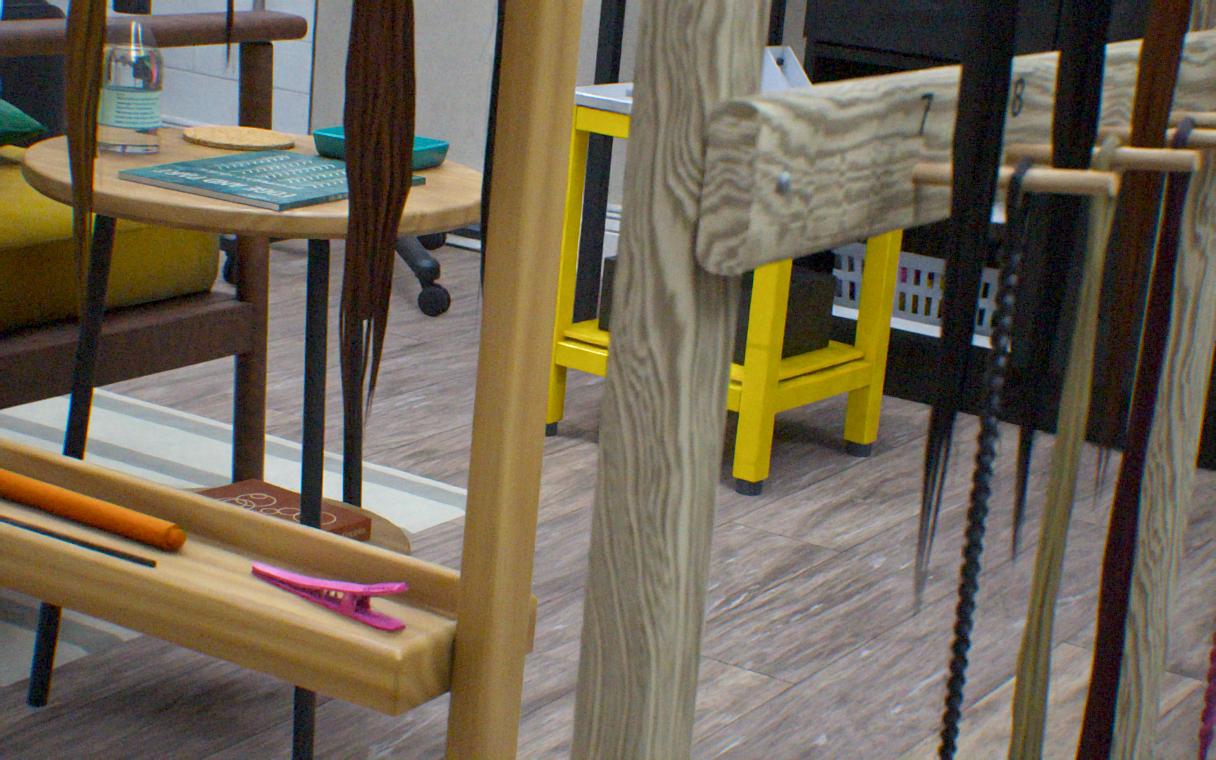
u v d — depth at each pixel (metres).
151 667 2.306
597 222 3.793
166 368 2.401
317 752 2.145
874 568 2.798
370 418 3.232
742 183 0.778
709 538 0.844
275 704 2.243
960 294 0.830
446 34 4.384
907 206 0.885
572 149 3.119
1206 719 1.240
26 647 2.317
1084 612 2.715
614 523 0.826
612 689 0.837
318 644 1.229
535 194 1.180
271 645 1.246
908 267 3.572
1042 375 0.918
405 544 2.153
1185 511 1.354
